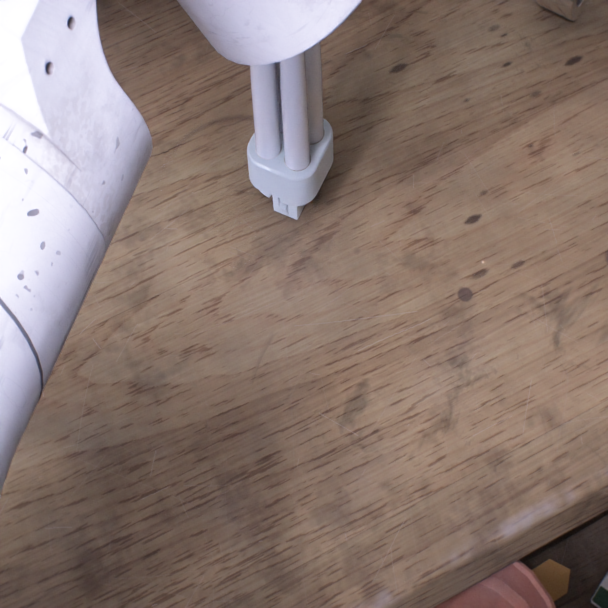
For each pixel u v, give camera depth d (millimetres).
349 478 660
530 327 697
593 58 782
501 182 742
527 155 750
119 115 344
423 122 764
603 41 788
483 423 672
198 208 741
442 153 753
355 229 730
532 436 667
